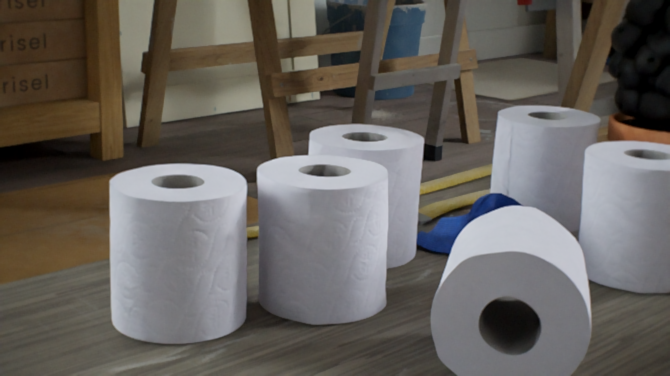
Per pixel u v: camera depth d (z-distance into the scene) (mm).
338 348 689
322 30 3001
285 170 739
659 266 794
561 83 1646
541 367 615
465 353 623
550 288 601
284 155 1952
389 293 787
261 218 736
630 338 718
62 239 1601
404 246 842
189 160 2104
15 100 1992
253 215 1748
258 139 2299
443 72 2048
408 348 692
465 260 607
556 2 1628
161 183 718
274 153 1943
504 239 621
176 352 676
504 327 654
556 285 599
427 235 893
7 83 1973
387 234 828
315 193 698
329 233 706
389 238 830
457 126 2488
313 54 2451
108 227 1664
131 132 2330
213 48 2233
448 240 899
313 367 660
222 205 672
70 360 660
